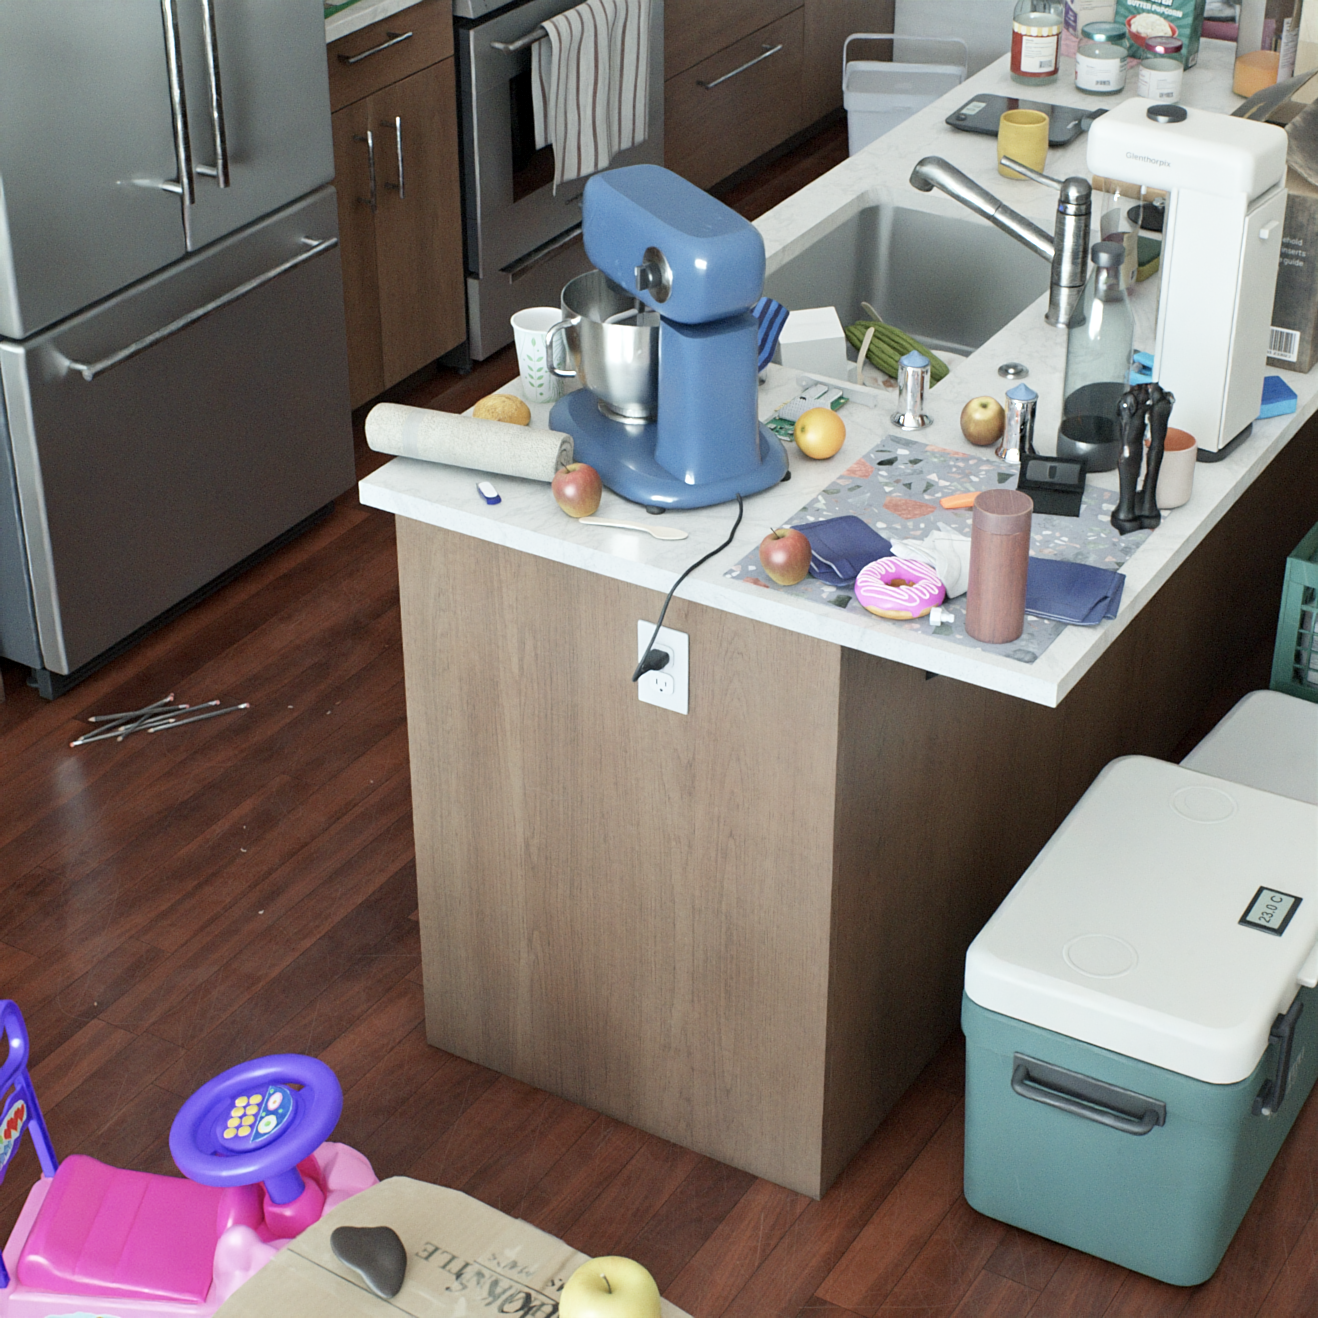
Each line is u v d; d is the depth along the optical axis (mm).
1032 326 3712
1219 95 4555
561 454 3266
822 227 4069
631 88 5736
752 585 3073
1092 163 3254
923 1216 3470
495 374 5731
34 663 4518
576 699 3317
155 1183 3215
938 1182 3526
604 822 3388
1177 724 4420
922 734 3369
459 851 3558
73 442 4346
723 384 3175
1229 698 4580
